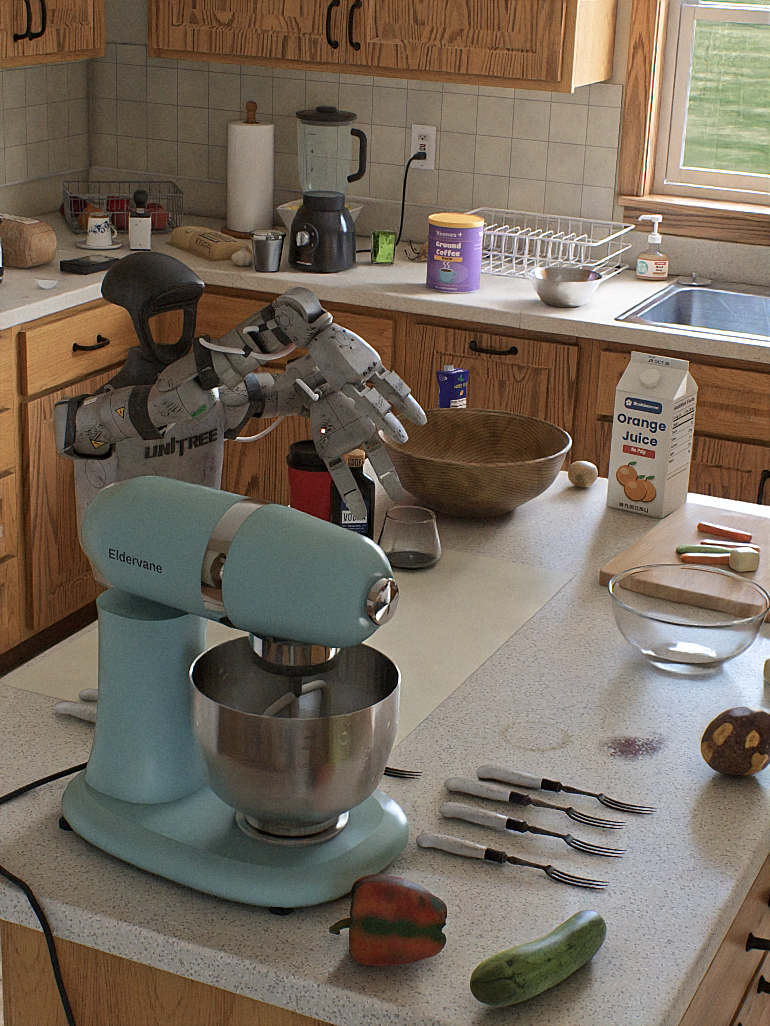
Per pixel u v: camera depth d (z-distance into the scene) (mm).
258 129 4690
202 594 1656
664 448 2710
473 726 2038
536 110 4567
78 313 4168
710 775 1947
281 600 1610
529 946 1536
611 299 4228
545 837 1805
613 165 4522
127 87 5055
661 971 1587
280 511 1657
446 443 2873
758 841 1815
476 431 2878
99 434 2371
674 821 1847
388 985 1551
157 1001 1676
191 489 1708
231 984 1590
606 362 4024
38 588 4196
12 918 1683
